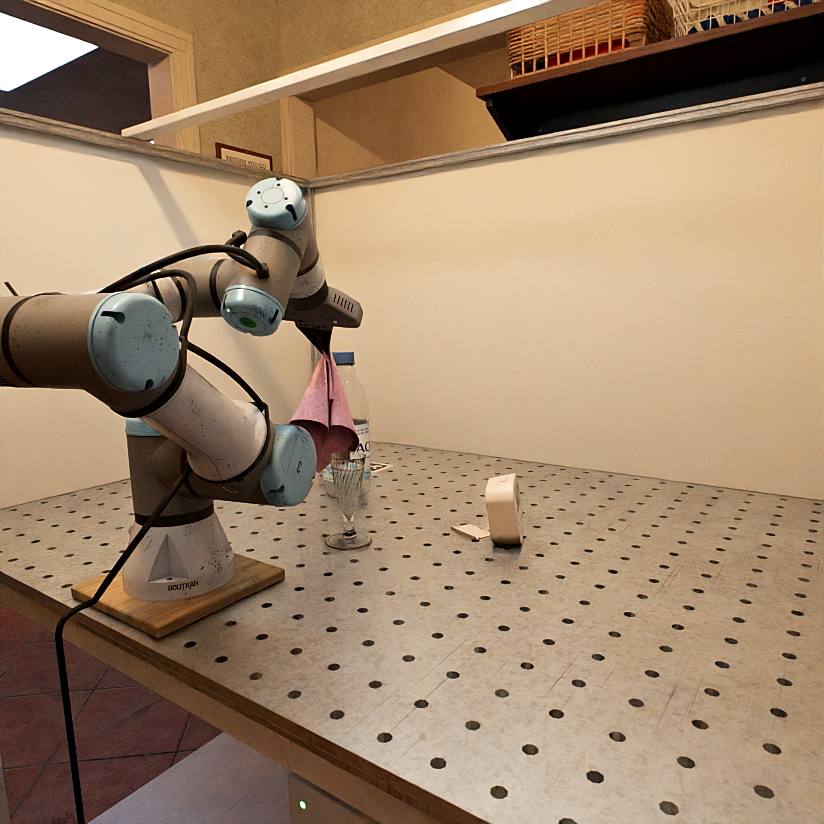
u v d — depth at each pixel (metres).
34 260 1.096
